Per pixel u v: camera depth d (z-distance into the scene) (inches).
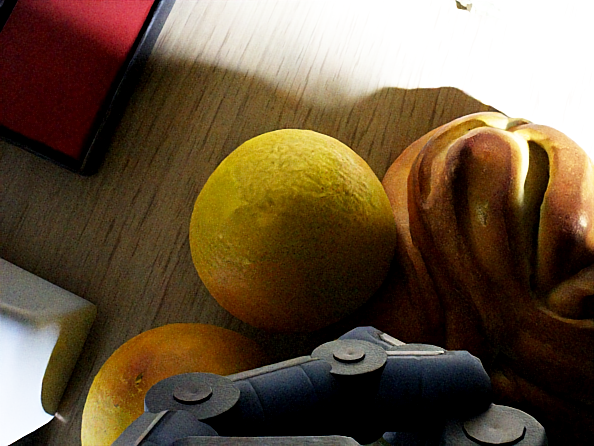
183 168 10.77
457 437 3.65
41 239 10.31
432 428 3.93
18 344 7.48
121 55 10.93
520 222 8.92
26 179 10.67
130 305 9.95
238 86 11.30
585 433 7.77
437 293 8.63
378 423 3.93
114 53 10.94
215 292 8.26
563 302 8.31
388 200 9.00
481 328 8.13
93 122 10.52
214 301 9.99
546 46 11.55
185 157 10.84
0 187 10.62
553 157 9.26
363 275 8.10
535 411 7.81
